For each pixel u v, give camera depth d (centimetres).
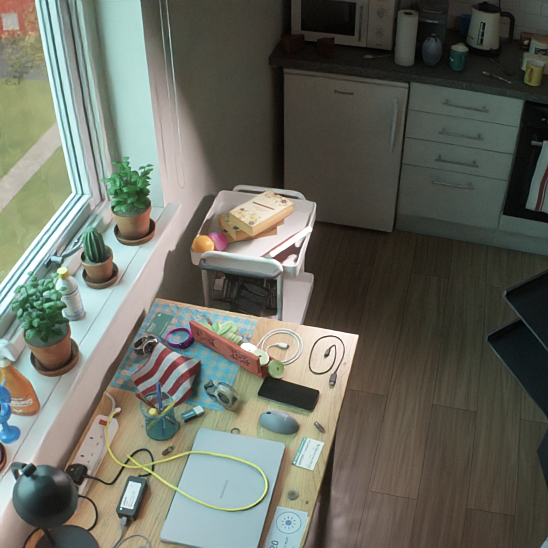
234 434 167.2
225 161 260.8
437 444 252.8
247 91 272.3
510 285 316.6
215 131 242.7
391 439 255.2
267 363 181.8
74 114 178.7
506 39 296.2
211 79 228.1
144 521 151.5
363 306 307.8
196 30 205.7
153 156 196.5
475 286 316.4
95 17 169.5
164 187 205.5
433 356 285.3
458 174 309.7
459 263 328.5
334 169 324.5
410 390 272.3
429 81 281.1
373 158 314.7
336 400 177.1
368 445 253.5
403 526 227.9
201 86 220.0
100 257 178.5
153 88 183.7
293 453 165.4
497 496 234.8
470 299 310.1
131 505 151.5
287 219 234.2
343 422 261.6
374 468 245.9
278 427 168.8
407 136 304.0
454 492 237.0
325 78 294.3
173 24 187.6
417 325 298.6
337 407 175.5
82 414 175.0
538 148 284.5
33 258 175.8
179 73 199.6
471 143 297.2
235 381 182.2
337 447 253.2
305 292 254.8
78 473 154.8
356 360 284.6
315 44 304.0
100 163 194.4
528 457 246.4
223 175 261.5
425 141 303.2
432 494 236.9
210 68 225.0
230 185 273.0
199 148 229.6
